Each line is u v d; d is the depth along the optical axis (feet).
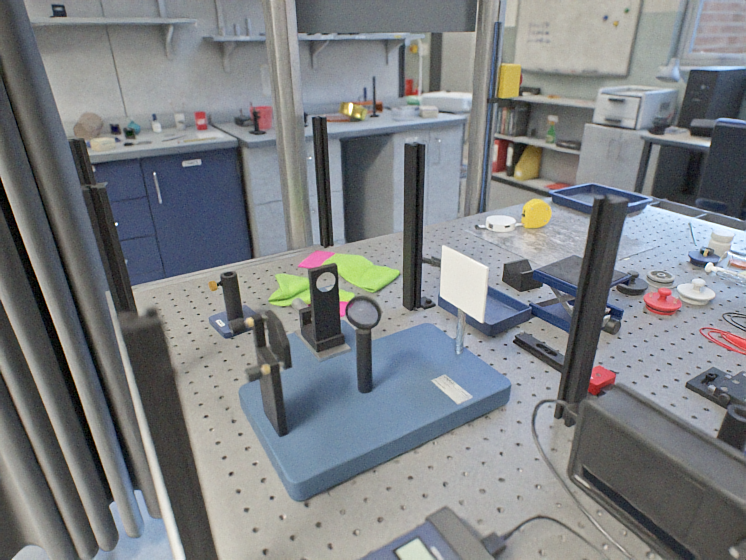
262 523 1.483
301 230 3.441
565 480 1.615
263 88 8.646
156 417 0.936
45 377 3.436
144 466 4.228
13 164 2.906
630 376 2.101
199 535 1.099
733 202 8.490
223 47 8.041
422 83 19.343
